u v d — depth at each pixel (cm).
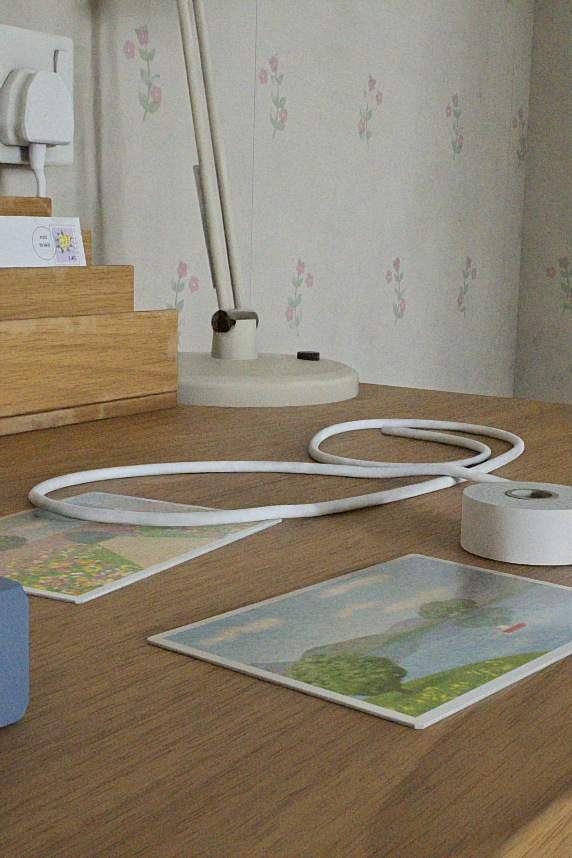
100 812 25.0
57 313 74.3
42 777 26.5
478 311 152.4
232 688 31.9
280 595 39.5
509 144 154.4
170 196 102.8
